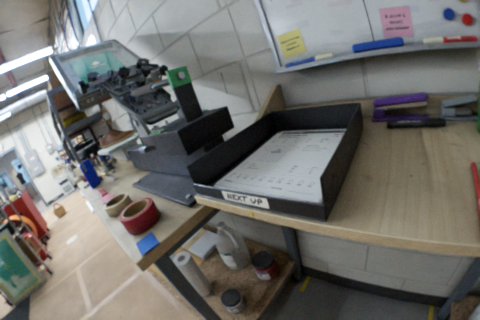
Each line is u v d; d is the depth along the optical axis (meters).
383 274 0.732
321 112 0.490
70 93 0.637
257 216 0.305
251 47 0.628
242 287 0.948
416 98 0.358
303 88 0.599
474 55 0.249
